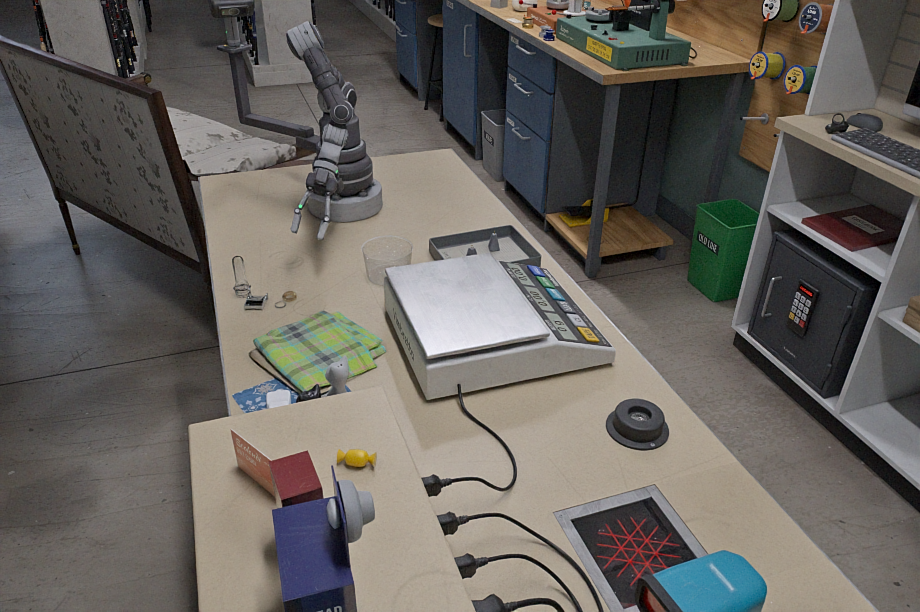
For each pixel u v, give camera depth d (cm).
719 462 103.1
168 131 230.1
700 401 256.7
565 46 310.2
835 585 86.5
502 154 405.6
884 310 215.1
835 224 235.7
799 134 228.3
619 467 102.0
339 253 152.0
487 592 84.9
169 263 331.4
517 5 366.1
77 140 275.1
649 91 341.7
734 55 302.1
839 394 243.3
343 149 159.7
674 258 342.9
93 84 243.2
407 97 542.2
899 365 233.1
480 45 404.7
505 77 419.4
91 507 212.5
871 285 221.4
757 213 301.9
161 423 242.8
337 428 84.3
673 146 359.3
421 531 72.1
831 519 213.2
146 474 223.6
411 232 160.4
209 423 84.7
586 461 102.9
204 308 301.0
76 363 269.0
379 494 76.1
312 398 97.2
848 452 236.6
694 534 92.4
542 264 149.5
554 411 111.6
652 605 67.8
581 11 332.2
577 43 305.0
